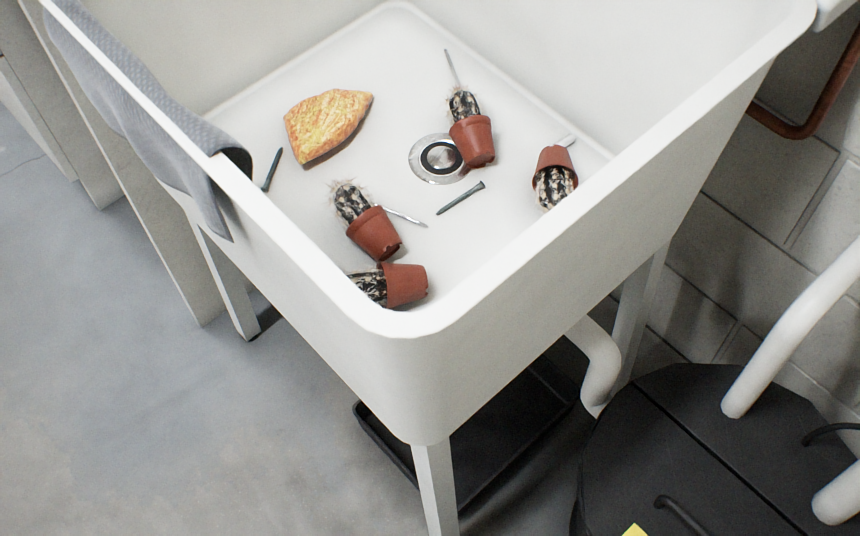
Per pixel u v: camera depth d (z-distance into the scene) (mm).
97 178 1625
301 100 1081
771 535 973
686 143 733
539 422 1426
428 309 570
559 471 1383
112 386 1482
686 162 782
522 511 1350
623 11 895
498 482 1376
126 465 1405
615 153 1036
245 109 1098
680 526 981
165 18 963
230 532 1343
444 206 1002
